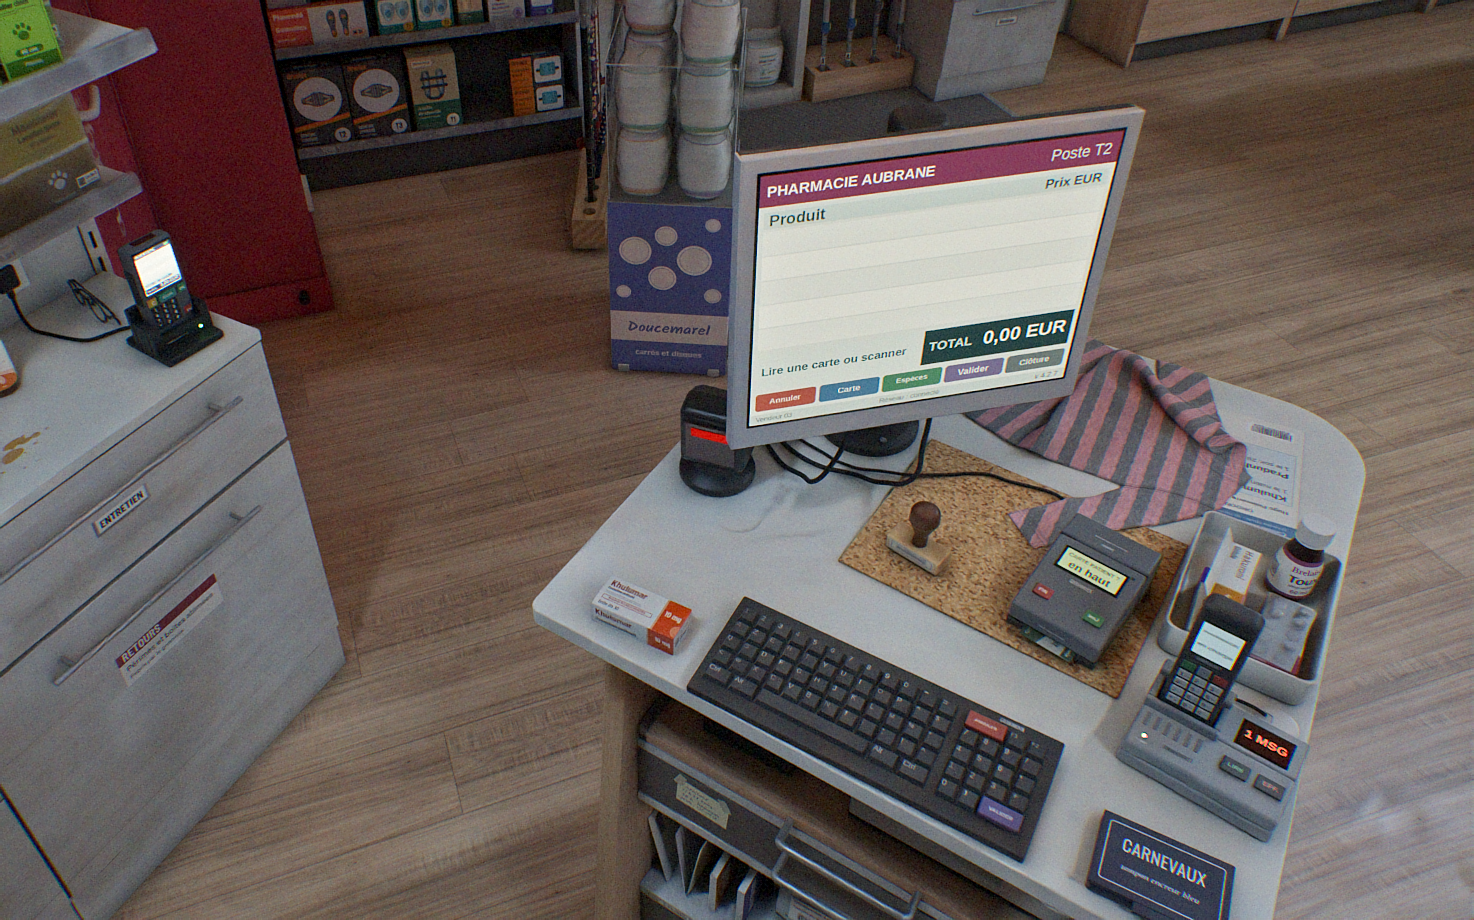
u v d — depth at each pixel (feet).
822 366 3.700
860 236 3.441
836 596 3.921
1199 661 3.283
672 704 4.792
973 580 3.965
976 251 3.579
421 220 12.311
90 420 5.370
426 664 7.756
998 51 14.373
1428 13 16.662
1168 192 12.751
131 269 5.427
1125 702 3.600
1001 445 4.528
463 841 6.779
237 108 9.554
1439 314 10.939
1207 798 3.289
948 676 3.669
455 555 8.520
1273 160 13.317
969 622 3.822
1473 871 6.724
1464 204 12.514
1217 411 4.687
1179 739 3.372
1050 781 3.332
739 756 4.605
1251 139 13.725
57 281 6.141
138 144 9.458
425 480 9.150
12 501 4.957
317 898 6.523
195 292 10.437
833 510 4.242
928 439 4.554
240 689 6.771
